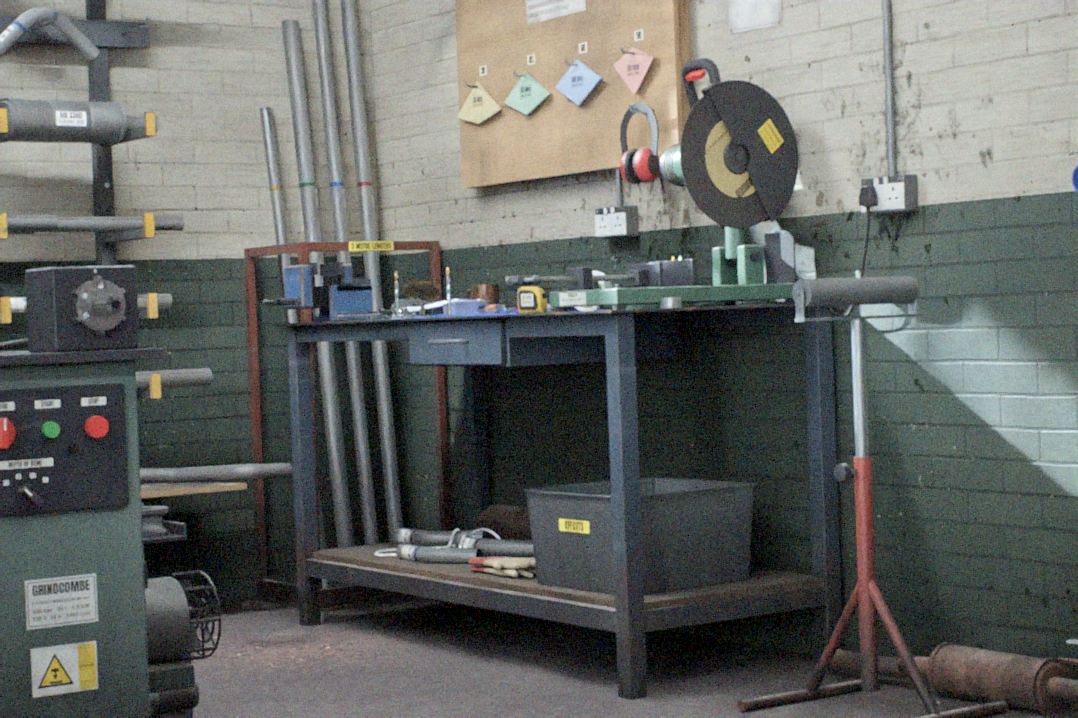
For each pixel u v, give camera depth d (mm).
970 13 4635
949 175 4711
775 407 5258
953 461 4740
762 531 5322
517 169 6086
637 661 4697
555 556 5036
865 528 4414
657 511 4855
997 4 4566
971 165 4652
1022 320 4545
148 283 6459
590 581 4929
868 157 4931
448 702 4740
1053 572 4502
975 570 4697
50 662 3578
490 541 5759
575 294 4867
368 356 6904
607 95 5692
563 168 5886
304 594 6024
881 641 4967
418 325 5395
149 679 4045
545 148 5958
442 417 6572
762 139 5060
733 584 4976
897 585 4913
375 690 4930
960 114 4674
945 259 4733
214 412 6586
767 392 5281
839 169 5018
